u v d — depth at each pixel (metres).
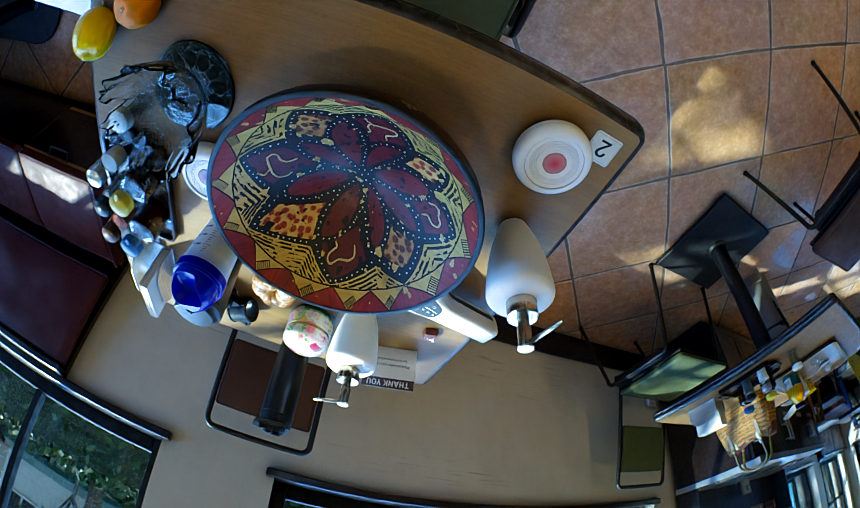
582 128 0.403
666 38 0.886
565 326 1.919
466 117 0.408
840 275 1.504
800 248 1.395
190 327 1.226
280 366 0.696
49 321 0.872
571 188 0.433
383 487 1.144
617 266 1.577
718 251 1.373
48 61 0.927
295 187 0.436
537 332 1.905
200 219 0.545
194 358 1.161
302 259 0.472
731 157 1.126
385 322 0.702
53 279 0.950
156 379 1.043
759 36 0.794
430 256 0.448
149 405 0.974
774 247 1.410
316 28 0.342
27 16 0.735
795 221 1.283
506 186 0.470
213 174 0.341
